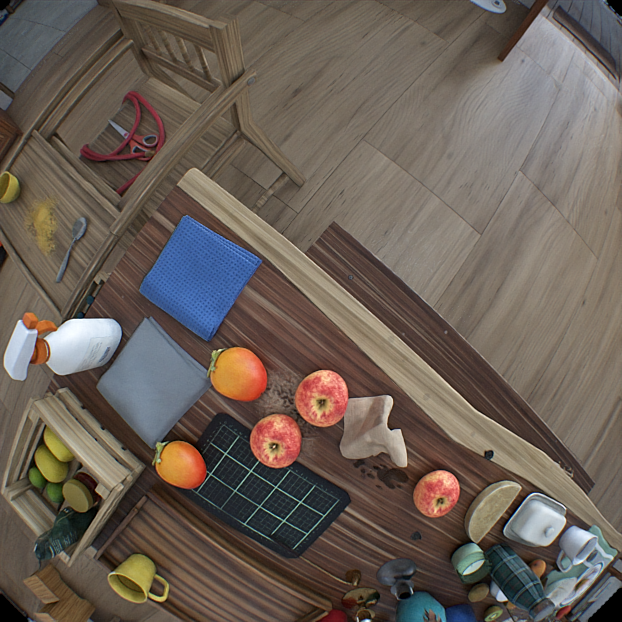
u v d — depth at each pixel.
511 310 1.328
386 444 0.498
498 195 1.344
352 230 1.334
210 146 0.791
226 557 0.549
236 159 1.342
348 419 0.566
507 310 1.328
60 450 0.488
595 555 0.543
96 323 0.494
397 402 0.569
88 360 0.484
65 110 0.614
